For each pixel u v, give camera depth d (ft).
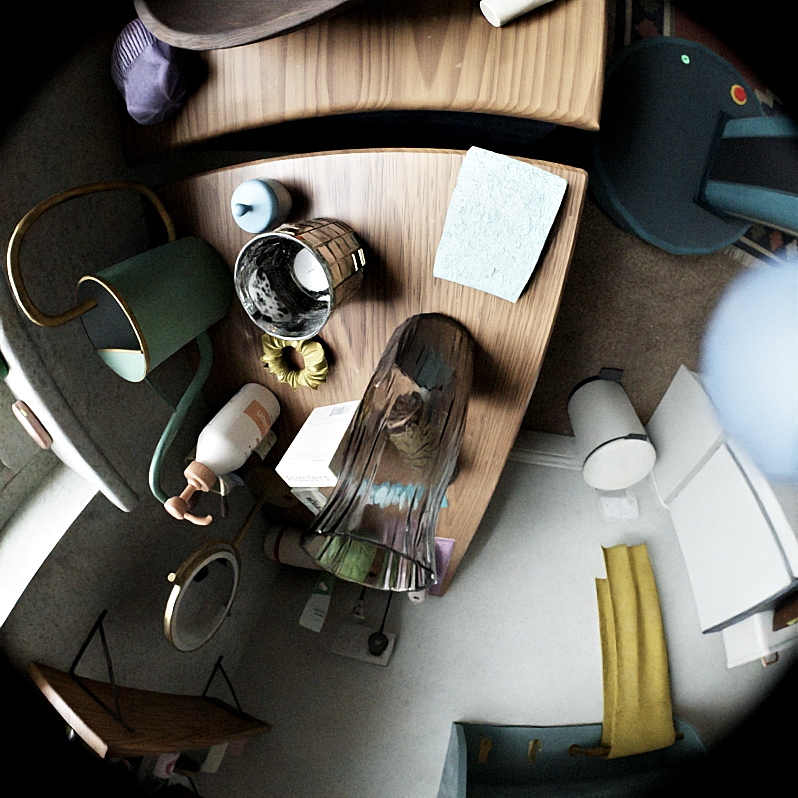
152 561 1.148
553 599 2.389
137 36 0.311
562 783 1.024
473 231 0.658
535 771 1.161
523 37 0.370
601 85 0.394
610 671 1.626
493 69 0.435
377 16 0.390
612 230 2.416
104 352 0.707
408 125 0.908
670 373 3.086
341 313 0.934
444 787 1.070
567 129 1.984
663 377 3.147
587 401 3.219
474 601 2.438
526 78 0.431
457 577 2.634
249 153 1.355
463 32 0.391
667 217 1.608
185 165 0.998
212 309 0.891
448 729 1.547
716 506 2.058
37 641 0.457
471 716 1.623
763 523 1.427
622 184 1.595
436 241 0.742
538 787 1.009
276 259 0.764
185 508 0.829
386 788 1.155
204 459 0.941
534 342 0.845
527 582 2.554
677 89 1.020
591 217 2.410
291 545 1.855
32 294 0.529
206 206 0.786
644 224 1.705
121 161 0.703
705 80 0.874
